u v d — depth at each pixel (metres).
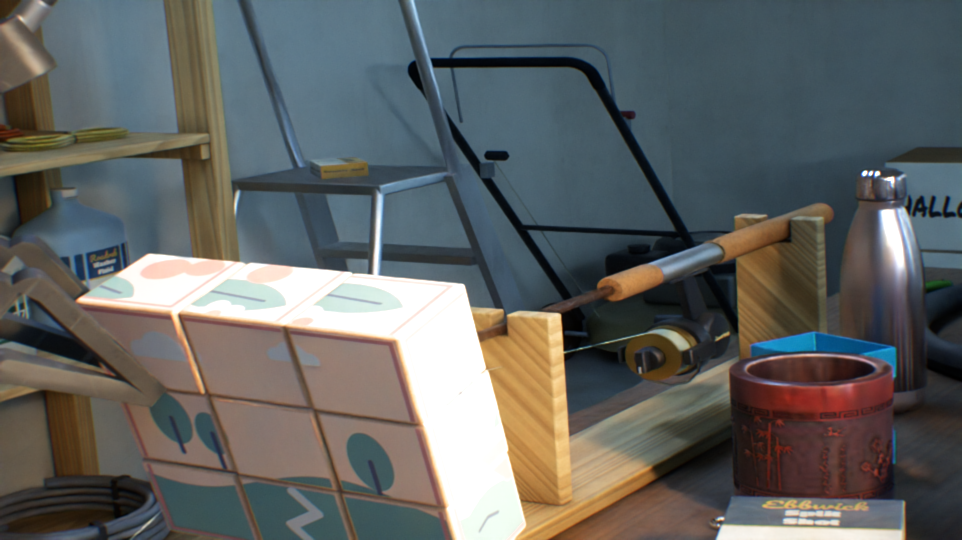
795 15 4.835
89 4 3.218
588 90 4.710
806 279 1.688
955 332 1.886
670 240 4.484
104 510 3.124
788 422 1.256
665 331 1.501
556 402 1.298
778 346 1.450
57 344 0.712
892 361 1.404
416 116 4.078
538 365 1.294
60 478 3.084
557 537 1.288
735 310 4.389
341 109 3.848
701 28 4.981
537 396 1.301
